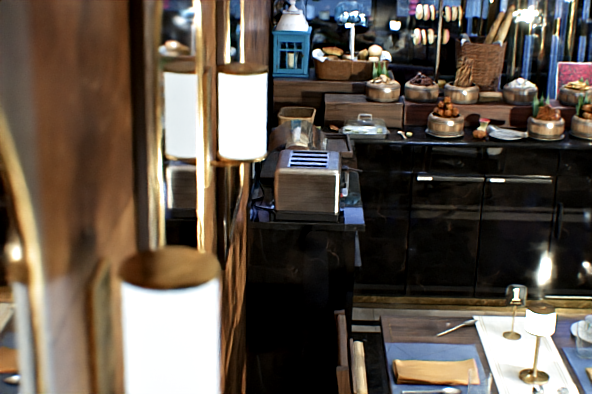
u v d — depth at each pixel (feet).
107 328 3.711
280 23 17.688
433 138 16.619
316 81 17.634
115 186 3.998
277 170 12.457
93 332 3.545
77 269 3.371
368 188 16.860
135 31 4.217
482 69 17.829
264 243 12.650
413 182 16.815
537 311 9.773
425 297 17.668
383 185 16.839
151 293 3.475
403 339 10.890
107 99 3.797
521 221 17.012
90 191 3.542
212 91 7.834
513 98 17.318
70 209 3.250
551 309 9.821
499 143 16.458
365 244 17.186
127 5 4.158
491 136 16.829
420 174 16.768
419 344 10.763
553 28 19.385
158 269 3.569
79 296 3.411
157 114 4.483
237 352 11.529
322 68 17.685
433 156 16.664
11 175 2.308
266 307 12.935
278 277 12.798
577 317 17.325
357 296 17.680
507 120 17.380
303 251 12.678
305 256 12.700
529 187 16.815
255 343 13.104
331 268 12.748
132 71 4.274
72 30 3.216
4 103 2.288
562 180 16.767
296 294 12.871
